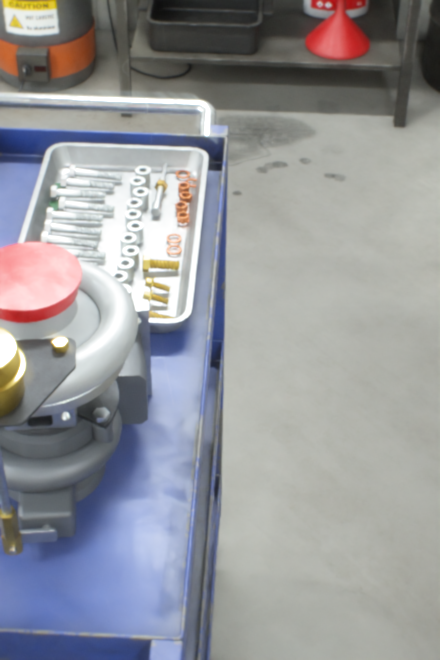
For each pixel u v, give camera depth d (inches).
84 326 36.14
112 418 38.44
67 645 34.72
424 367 94.53
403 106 121.74
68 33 124.49
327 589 77.57
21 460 37.86
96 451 38.42
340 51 119.55
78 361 34.34
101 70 132.47
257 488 84.35
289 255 105.95
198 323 47.61
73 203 53.10
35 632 34.35
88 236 52.08
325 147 120.27
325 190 114.16
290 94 128.69
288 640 74.48
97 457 38.36
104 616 36.62
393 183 115.24
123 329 35.66
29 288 34.89
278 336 97.29
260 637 74.63
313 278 103.38
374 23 126.38
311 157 118.77
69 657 35.16
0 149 57.11
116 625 36.37
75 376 34.18
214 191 55.03
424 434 88.71
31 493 38.26
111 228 52.57
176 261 49.86
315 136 121.92
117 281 37.58
